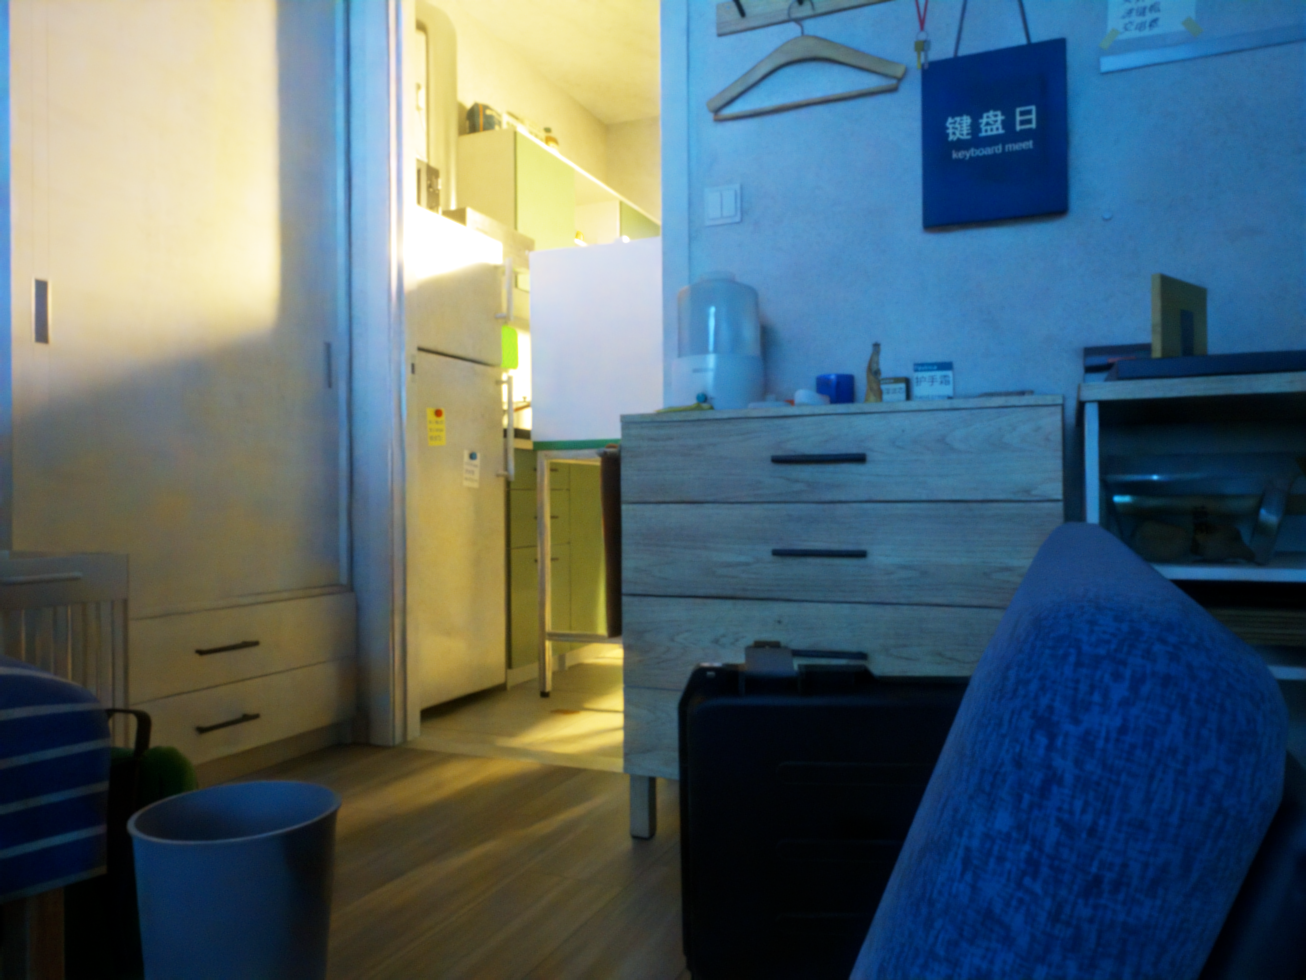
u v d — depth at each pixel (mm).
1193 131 1798
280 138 2375
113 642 1554
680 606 1745
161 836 1189
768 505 1680
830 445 1637
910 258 2002
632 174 5217
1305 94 1728
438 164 3552
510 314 3108
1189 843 118
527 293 3899
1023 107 1862
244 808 1268
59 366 1827
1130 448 1819
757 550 1688
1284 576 1288
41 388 1795
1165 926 120
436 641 2827
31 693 1105
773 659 1013
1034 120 1853
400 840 1819
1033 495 1510
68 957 1232
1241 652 128
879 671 1605
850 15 2051
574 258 3063
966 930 128
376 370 2532
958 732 142
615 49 4399
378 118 2528
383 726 2524
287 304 2393
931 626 1571
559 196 4110
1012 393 1766
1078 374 1876
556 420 3088
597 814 1960
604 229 4718
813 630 1649
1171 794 118
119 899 1212
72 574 1461
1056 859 122
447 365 2888
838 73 2061
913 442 1582
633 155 5215
